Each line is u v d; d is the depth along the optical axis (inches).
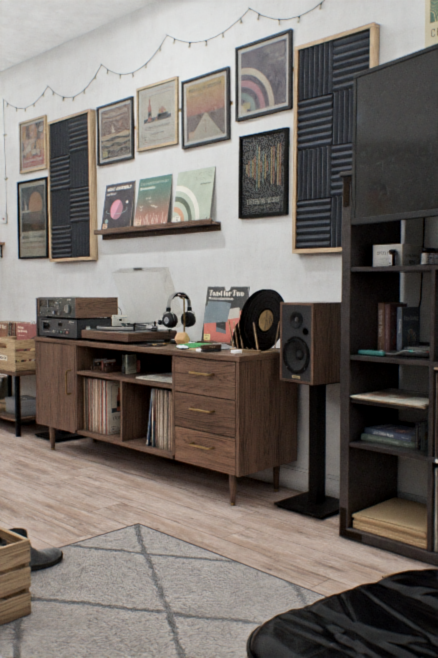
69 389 164.04
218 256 153.58
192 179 157.76
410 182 95.53
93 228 184.53
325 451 129.18
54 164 195.87
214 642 79.66
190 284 160.47
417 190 94.55
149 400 155.19
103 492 138.36
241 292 144.15
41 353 172.34
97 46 181.96
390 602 54.08
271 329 132.15
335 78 128.11
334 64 127.94
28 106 207.11
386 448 107.23
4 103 217.69
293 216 135.62
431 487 101.90
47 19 176.18
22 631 82.40
